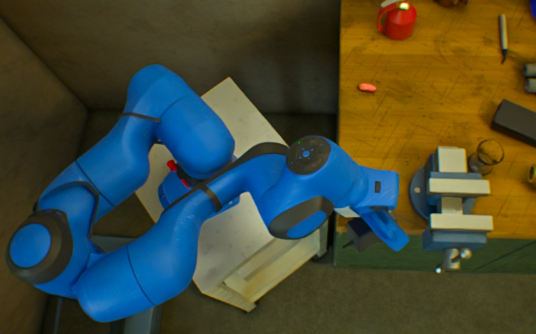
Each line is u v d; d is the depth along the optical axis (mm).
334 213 1824
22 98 1755
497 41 1209
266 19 1536
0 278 1649
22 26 1643
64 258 703
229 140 833
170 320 1892
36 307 1875
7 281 1689
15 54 1698
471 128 1130
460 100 1159
